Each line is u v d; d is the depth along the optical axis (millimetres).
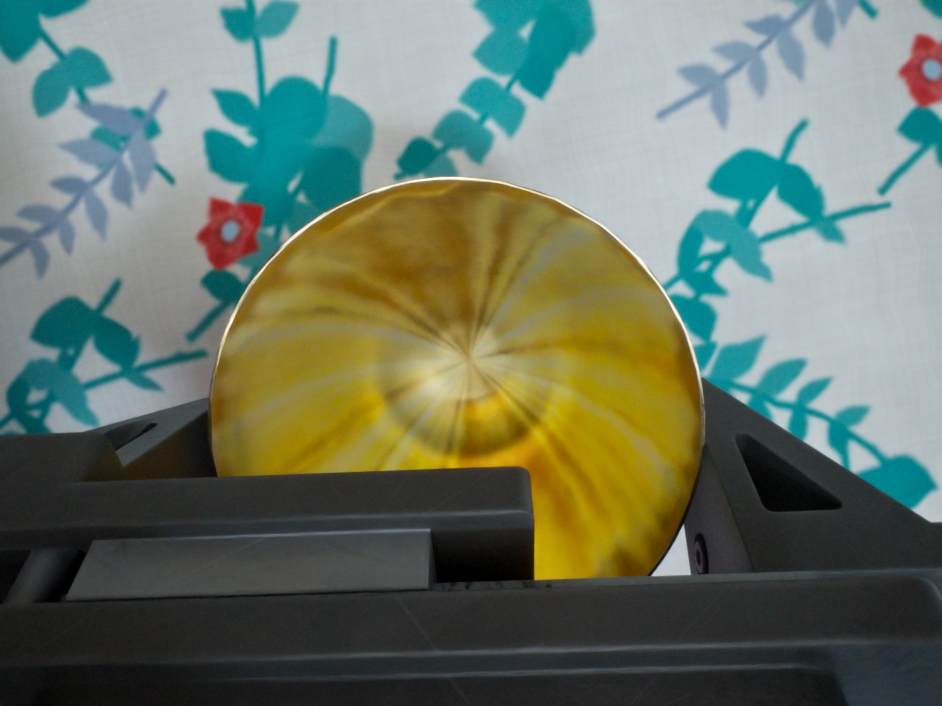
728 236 252
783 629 72
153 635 76
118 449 113
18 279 262
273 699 74
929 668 74
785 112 247
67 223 260
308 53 250
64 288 262
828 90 245
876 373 255
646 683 73
